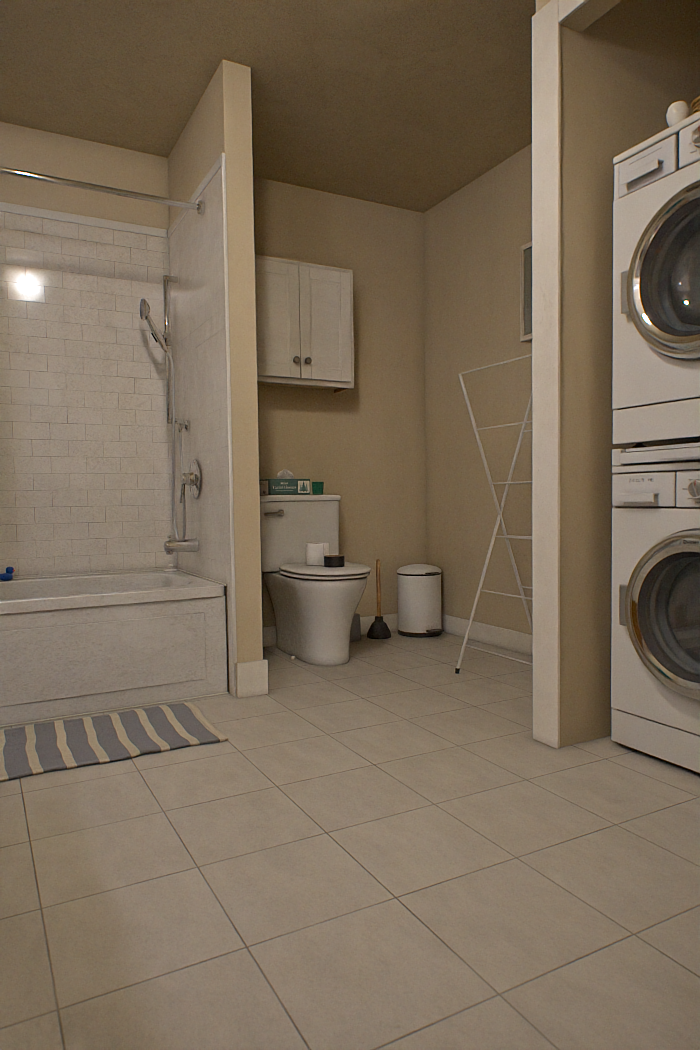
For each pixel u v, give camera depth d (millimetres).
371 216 3862
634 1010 1038
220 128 2640
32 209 3053
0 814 1723
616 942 1196
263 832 1610
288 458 3683
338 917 1279
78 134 3108
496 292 3493
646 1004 1050
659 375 1938
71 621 2492
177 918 1283
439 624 3878
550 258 2062
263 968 1143
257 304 3343
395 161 3399
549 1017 1027
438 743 2176
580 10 1954
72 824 1664
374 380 3910
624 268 2027
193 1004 1064
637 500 1981
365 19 2388
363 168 3467
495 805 1734
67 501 3171
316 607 3141
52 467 3135
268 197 3576
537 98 2085
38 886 1397
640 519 2010
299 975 1125
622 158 2018
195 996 1081
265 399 3610
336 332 3547
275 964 1152
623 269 2030
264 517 3415
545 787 1836
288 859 1488
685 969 1126
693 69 2289
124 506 3289
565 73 2029
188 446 3163
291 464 3692
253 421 2701
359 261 3837
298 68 2655
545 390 2100
